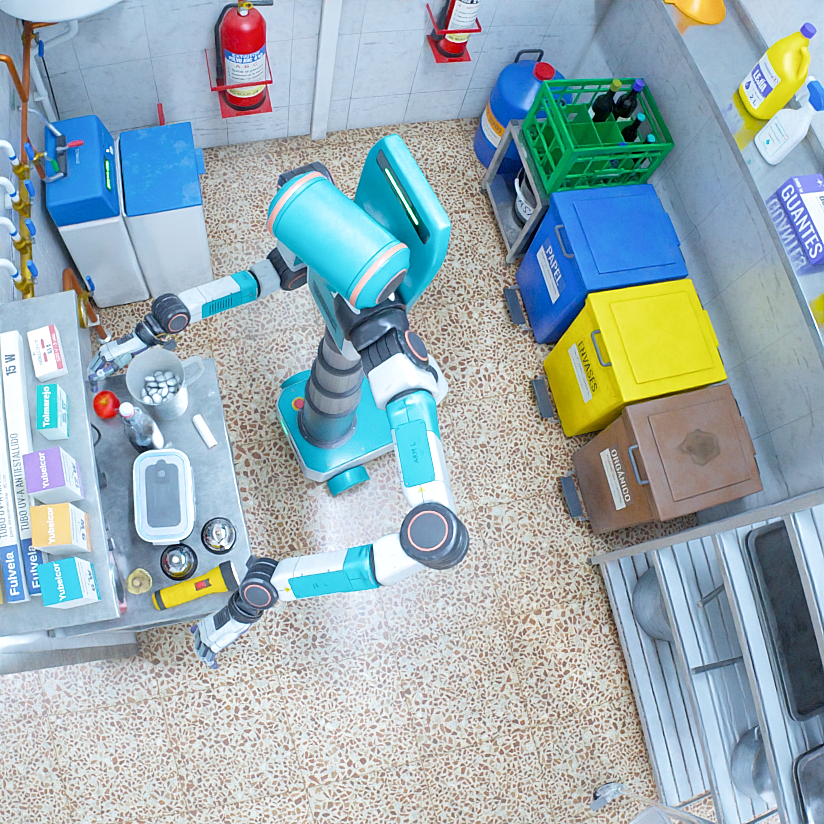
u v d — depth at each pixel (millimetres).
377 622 2474
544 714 2453
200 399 1705
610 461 2399
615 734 2462
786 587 1775
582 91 2452
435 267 1242
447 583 2551
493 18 2591
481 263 2963
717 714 2014
